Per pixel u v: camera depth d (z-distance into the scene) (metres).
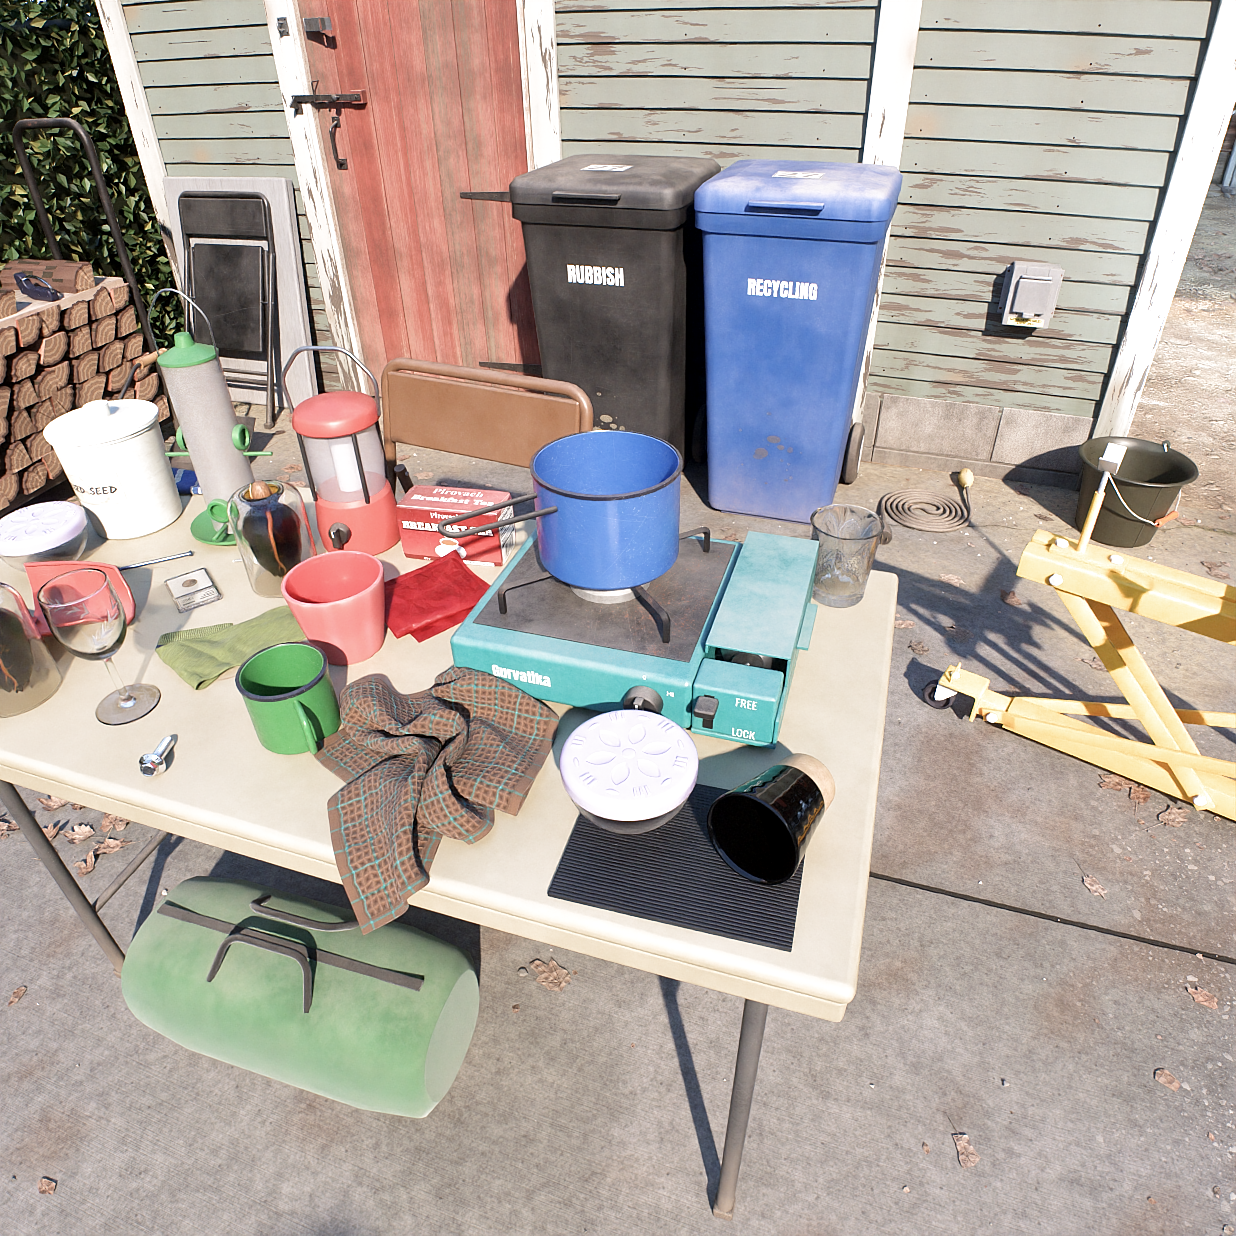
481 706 0.860
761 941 0.654
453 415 1.485
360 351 3.375
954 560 2.420
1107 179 2.246
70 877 1.259
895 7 2.169
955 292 2.543
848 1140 1.190
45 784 0.847
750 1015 0.796
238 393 3.476
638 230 2.173
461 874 0.715
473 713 0.862
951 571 2.374
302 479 2.917
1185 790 1.615
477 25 2.548
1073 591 1.544
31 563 1.007
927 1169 1.154
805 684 0.904
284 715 0.798
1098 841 1.606
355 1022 1.113
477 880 0.710
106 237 3.255
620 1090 1.256
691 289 2.444
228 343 3.256
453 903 0.725
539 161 2.704
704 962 0.654
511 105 2.654
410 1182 1.156
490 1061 1.295
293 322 3.238
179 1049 1.311
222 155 3.082
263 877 1.580
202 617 1.025
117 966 1.384
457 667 0.875
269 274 3.121
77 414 1.153
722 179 2.073
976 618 2.194
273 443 3.166
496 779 0.771
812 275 2.101
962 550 2.462
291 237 3.086
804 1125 1.209
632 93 2.524
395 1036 1.106
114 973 1.398
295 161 2.977
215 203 3.090
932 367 2.695
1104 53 2.095
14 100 2.826
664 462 0.892
